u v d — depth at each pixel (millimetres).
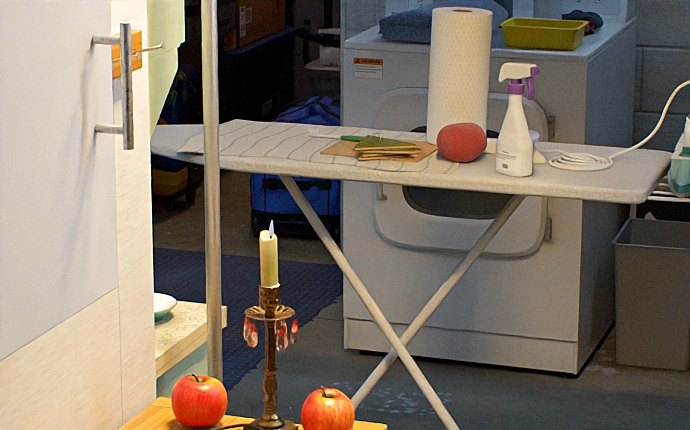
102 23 2128
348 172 4044
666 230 5770
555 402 5337
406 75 5425
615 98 5668
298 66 8624
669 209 5805
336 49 7848
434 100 4200
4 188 1951
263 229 6932
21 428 2357
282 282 6417
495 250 5426
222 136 4323
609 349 5772
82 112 2101
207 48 2765
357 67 5466
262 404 5320
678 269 5498
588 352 5609
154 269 6562
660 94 6050
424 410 5275
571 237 5382
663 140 6082
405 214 5487
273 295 2517
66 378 2461
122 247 2585
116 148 2542
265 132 4364
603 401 5345
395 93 5413
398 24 5422
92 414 2541
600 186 3887
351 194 5566
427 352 5620
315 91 7827
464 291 5524
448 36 4148
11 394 2325
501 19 5492
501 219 4182
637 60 6048
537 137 4059
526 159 3952
